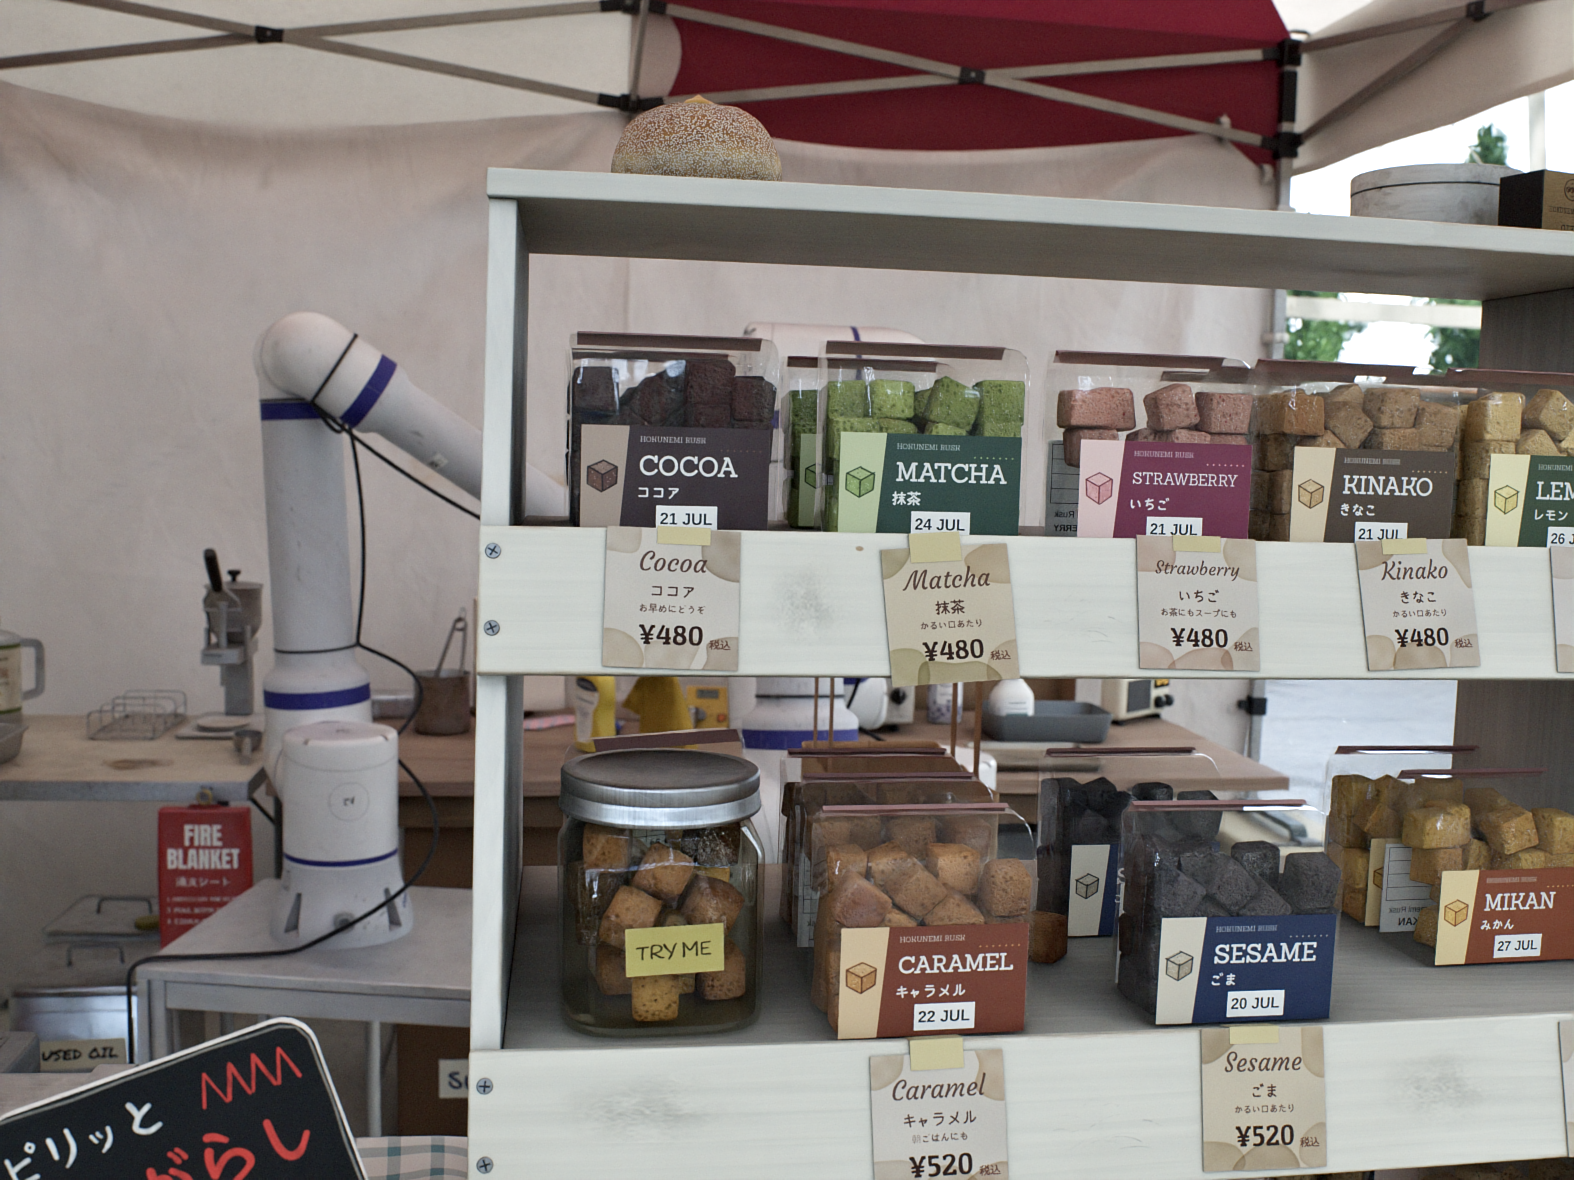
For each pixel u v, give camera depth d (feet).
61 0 9.959
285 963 6.527
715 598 2.053
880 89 10.852
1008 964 2.072
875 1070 1.989
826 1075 1.983
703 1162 1.944
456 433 7.097
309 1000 6.373
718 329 10.923
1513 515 2.303
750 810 2.084
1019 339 11.287
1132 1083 2.040
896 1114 1.985
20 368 10.259
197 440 10.492
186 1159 1.680
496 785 2.006
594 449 2.092
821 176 10.986
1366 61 10.264
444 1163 3.334
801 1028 2.091
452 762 8.687
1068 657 2.117
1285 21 11.094
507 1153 1.910
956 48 11.028
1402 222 2.305
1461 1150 2.093
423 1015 6.346
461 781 8.225
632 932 2.005
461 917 7.253
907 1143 1.981
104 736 8.995
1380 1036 2.101
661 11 10.524
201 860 7.941
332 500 7.299
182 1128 1.678
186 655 10.591
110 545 10.445
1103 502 2.211
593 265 10.732
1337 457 2.247
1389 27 9.747
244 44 10.213
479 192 10.514
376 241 10.452
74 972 8.372
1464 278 2.685
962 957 2.059
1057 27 11.075
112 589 10.462
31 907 10.631
